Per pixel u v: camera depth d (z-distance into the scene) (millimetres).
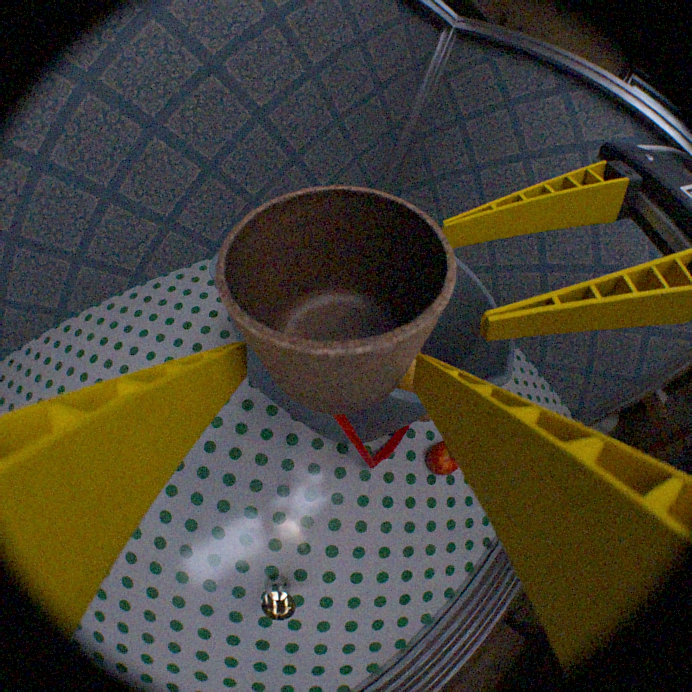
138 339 435
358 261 131
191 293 532
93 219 320
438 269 86
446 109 530
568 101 294
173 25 154
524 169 475
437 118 565
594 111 262
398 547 347
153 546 254
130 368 399
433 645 217
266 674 175
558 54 223
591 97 247
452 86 474
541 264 559
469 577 317
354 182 722
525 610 559
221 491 338
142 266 479
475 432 52
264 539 314
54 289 333
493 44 319
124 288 479
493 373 286
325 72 376
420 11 292
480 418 51
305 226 110
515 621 601
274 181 554
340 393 90
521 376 648
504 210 90
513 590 280
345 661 211
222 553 284
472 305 371
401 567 326
